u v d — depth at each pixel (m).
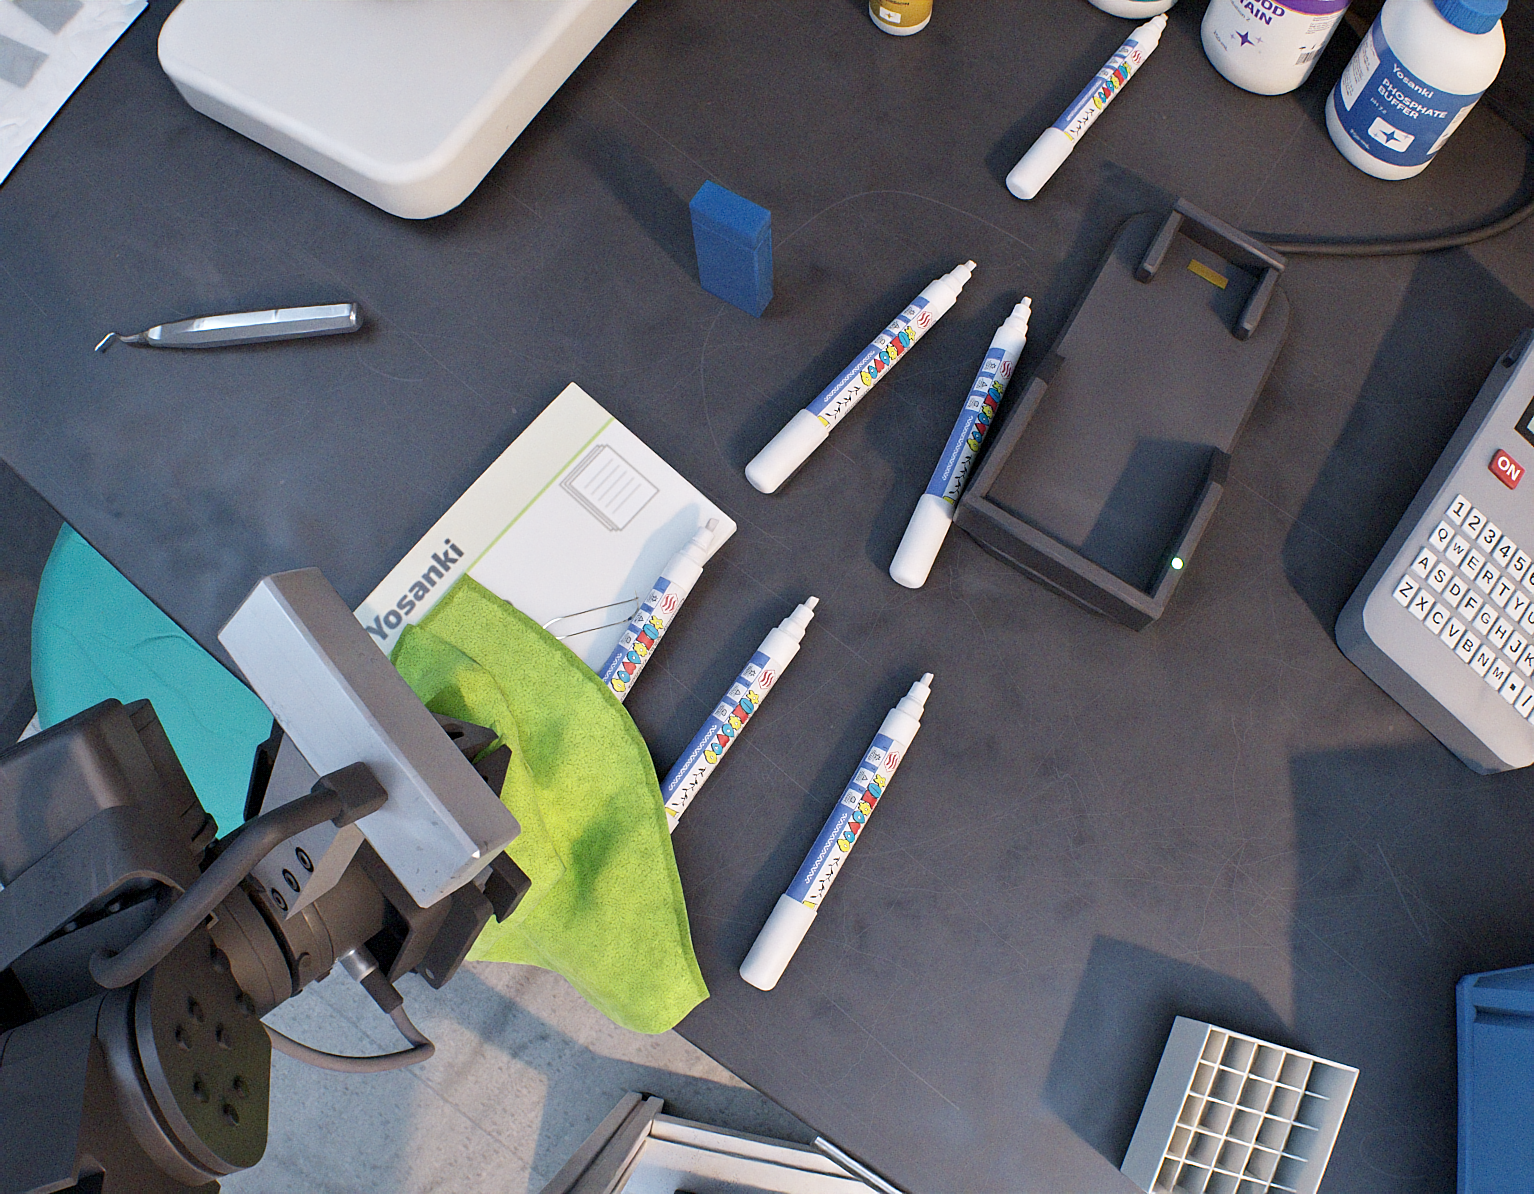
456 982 1.423
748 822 0.553
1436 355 0.592
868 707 0.562
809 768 0.557
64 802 0.338
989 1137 0.523
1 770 0.334
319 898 0.408
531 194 0.616
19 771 0.335
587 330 0.600
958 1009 0.535
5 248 0.622
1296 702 0.558
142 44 0.646
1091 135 0.618
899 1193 0.599
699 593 0.574
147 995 0.300
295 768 0.334
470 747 0.476
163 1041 0.295
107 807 0.341
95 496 0.590
